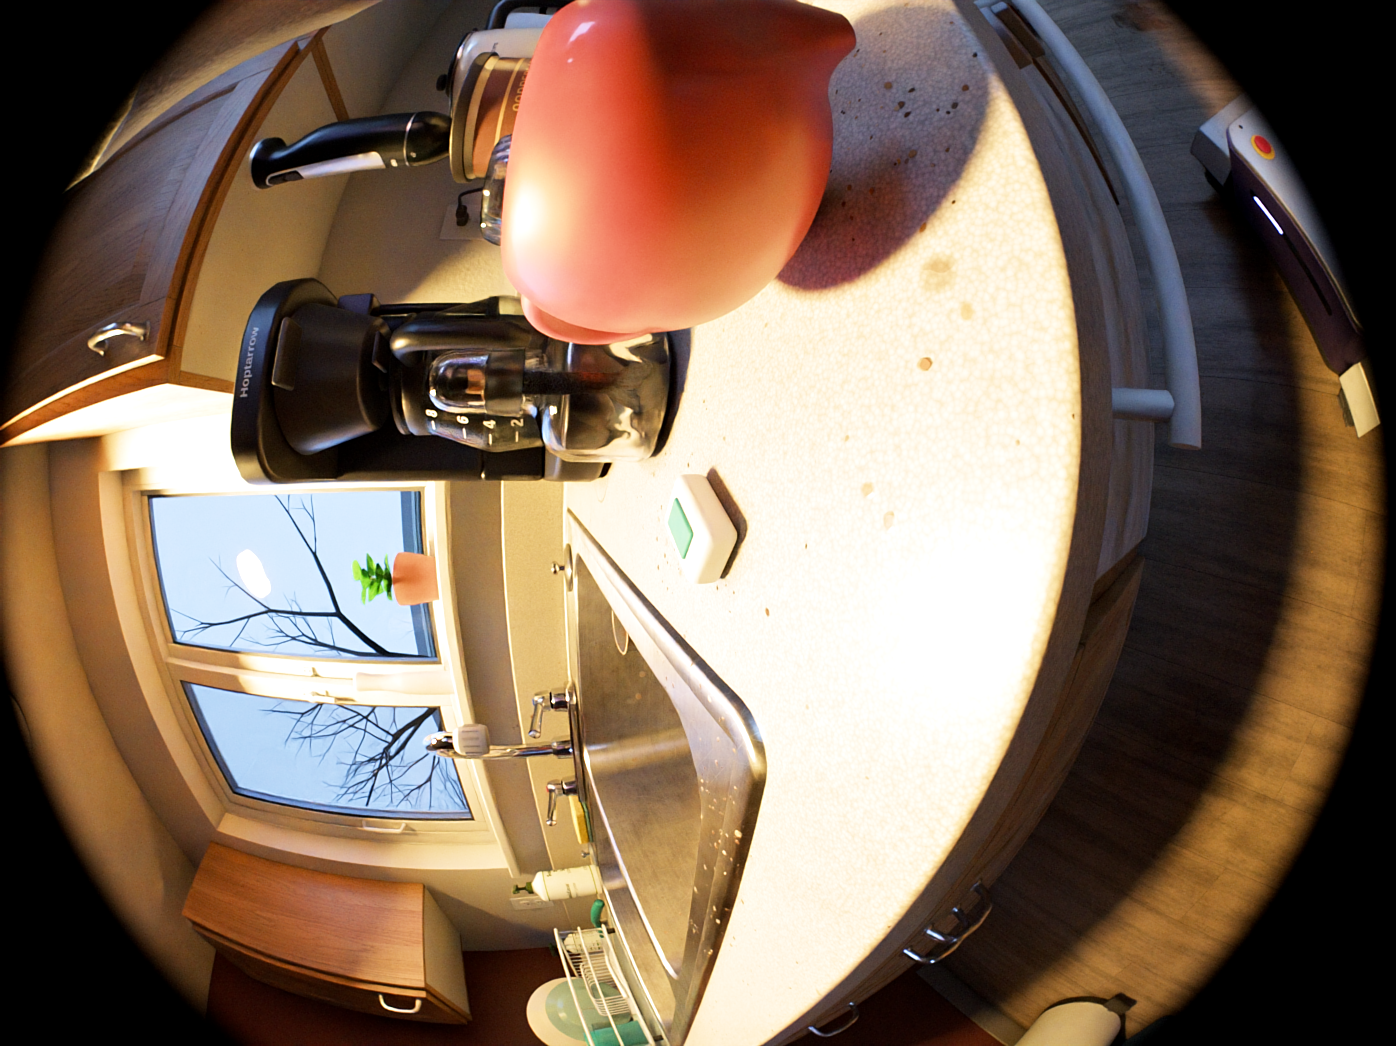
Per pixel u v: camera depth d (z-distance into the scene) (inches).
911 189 2.36
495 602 23.89
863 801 3.01
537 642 24.52
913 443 2.79
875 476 3.17
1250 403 7.24
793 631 4.21
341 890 17.46
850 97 2.59
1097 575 6.36
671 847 15.65
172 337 5.22
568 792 23.18
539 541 23.73
